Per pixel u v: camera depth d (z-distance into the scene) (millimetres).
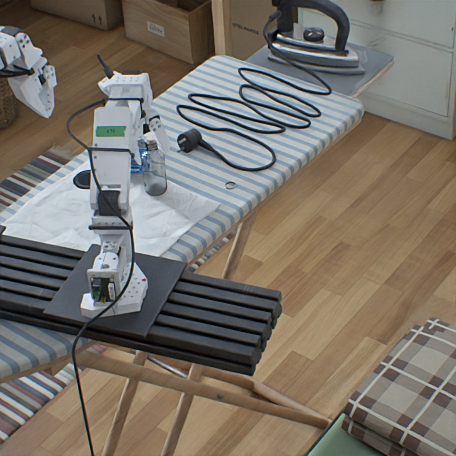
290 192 3239
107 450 2061
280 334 2749
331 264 2960
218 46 3325
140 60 3944
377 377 1884
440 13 3160
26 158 3465
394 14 3266
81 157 1857
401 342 1959
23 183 3342
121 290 1430
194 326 1441
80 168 1828
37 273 1557
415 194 3196
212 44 3949
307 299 2850
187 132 1837
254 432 2493
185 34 3840
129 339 1463
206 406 2566
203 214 1706
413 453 1803
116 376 2662
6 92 3559
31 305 1493
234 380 2487
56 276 1546
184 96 2002
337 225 3097
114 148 1456
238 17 3717
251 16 3672
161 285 1503
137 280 1491
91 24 4176
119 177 1449
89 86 3812
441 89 3299
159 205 1732
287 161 1813
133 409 2571
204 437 2490
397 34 3300
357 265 2950
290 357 2681
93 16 4144
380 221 3101
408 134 3456
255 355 1411
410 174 3279
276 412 2211
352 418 1851
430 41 3233
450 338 1947
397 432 1790
